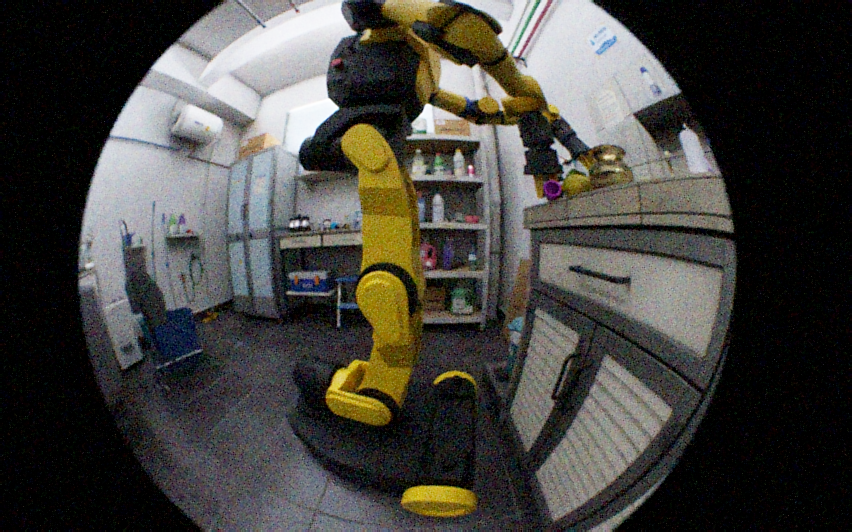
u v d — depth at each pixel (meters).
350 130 0.374
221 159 1.628
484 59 0.198
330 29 0.872
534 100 0.301
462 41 0.170
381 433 0.513
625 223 0.183
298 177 1.671
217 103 1.041
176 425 0.290
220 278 1.917
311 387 0.546
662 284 0.118
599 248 0.263
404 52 0.284
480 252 1.906
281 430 0.586
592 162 0.455
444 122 1.404
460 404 0.612
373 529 0.234
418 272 0.471
